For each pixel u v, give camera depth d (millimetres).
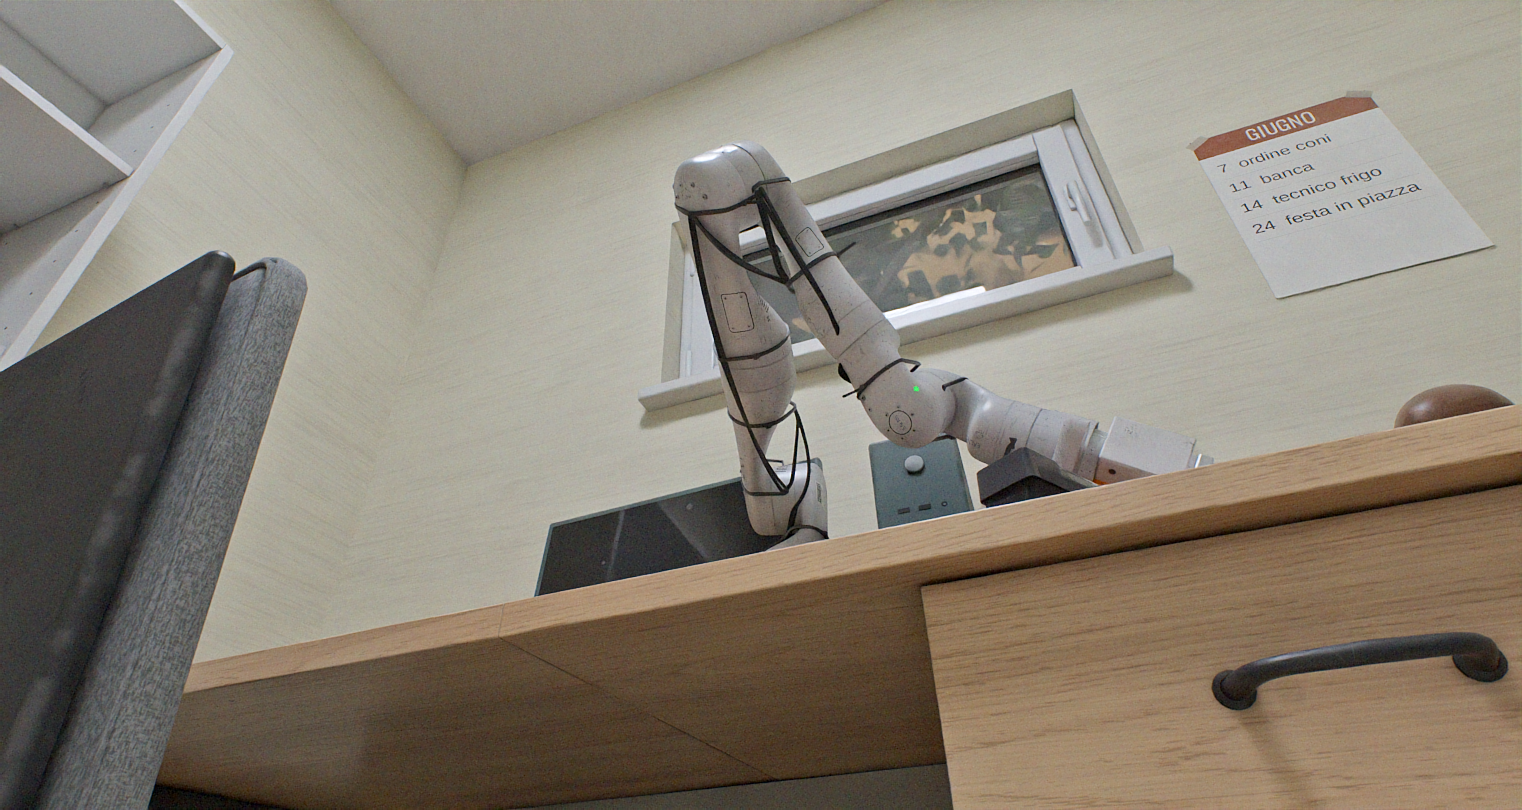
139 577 394
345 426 1901
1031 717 449
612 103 2479
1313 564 438
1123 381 1319
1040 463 544
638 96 2461
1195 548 466
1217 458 1191
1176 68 1671
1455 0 1494
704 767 959
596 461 1676
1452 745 375
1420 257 1241
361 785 998
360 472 1911
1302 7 1631
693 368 1797
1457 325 1167
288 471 1724
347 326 1983
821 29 2292
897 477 918
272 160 1886
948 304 1620
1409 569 420
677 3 2230
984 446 764
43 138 1148
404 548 1751
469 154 2619
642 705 738
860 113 2000
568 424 1772
